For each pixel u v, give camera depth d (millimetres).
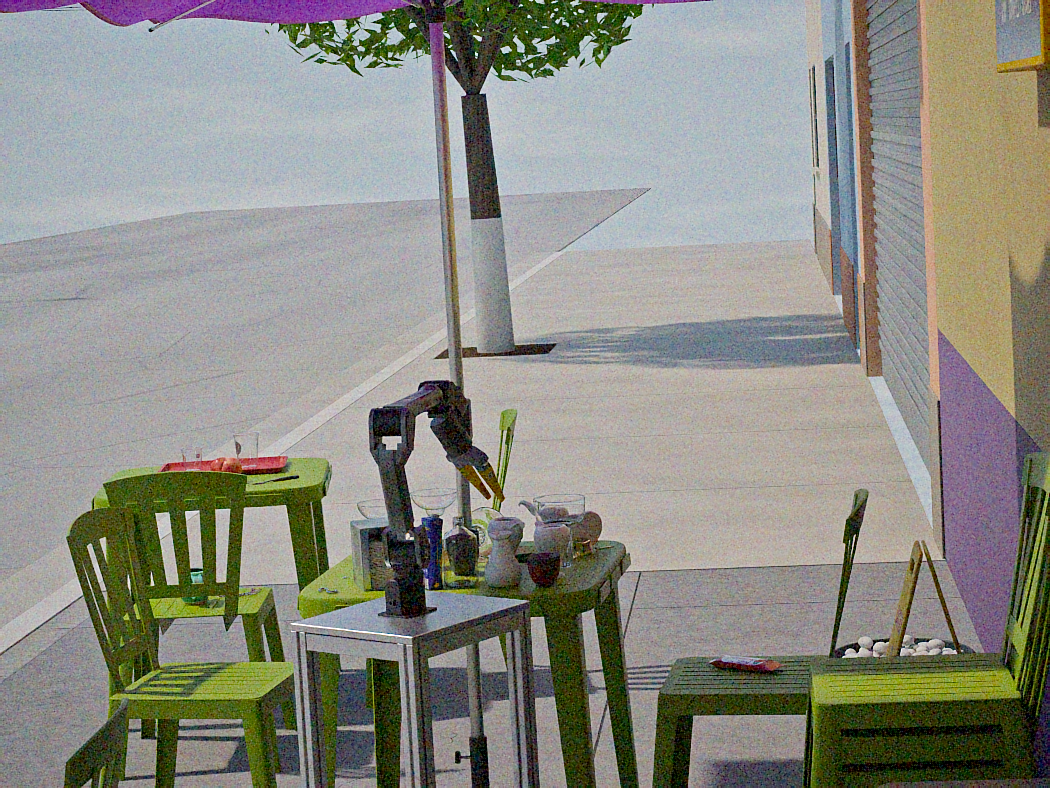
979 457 7461
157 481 6503
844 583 5641
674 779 5862
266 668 5926
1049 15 4603
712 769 6407
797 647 7813
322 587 5511
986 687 4512
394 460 4866
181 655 8218
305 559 7164
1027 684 4457
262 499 7100
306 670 4926
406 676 4763
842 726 4452
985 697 4437
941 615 8180
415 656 4746
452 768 6563
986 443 7196
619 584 9047
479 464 5176
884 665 4736
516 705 5048
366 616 4965
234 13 6398
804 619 8238
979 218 7098
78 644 8498
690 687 5476
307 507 7156
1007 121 6179
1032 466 4705
